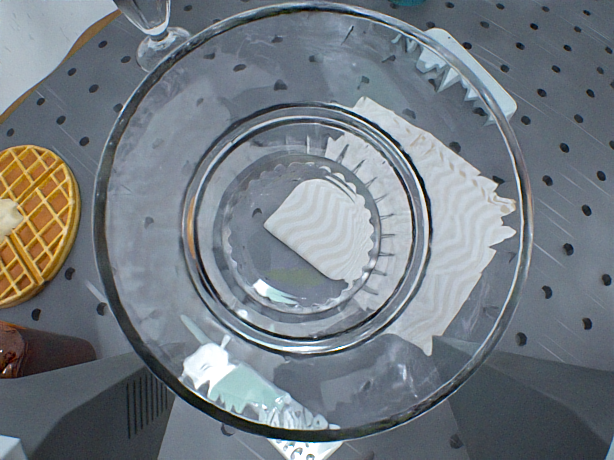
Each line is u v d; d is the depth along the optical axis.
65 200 0.357
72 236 0.350
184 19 0.446
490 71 0.413
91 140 0.392
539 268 0.340
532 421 0.051
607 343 0.316
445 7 0.447
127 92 0.411
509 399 0.058
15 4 0.335
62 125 0.400
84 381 0.056
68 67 0.429
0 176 0.362
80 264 0.348
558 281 0.336
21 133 0.399
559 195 0.364
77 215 0.357
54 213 0.347
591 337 0.318
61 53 0.427
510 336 0.322
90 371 0.062
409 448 0.296
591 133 0.388
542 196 0.363
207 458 0.295
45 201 0.351
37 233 0.341
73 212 0.350
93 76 0.421
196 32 0.437
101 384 0.056
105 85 0.416
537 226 0.353
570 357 0.314
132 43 0.436
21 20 0.352
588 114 0.396
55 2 0.385
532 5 0.454
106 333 0.328
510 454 0.056
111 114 0.402
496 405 0.062
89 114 0.403
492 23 0.439
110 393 0.055
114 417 0.055
